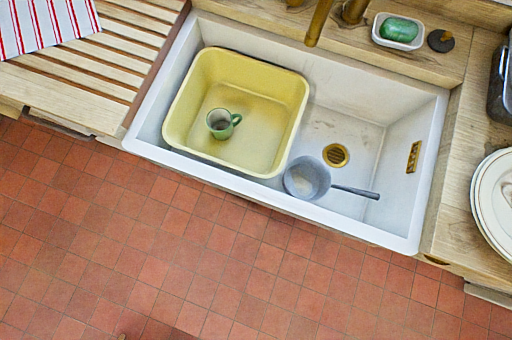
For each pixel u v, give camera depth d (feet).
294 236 4.370
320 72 2.133
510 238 1.439
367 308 4.117
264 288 4.171
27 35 1.811
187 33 1.990
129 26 1.865
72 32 1.821
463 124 1.690
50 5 1.873
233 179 1.721
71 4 1.878
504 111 1.553
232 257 4.278
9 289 4.125
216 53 2.239
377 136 2.541
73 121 1.678
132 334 3.992
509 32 1.653
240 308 4.097
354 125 2.566
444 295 4.176
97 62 1.771
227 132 2.282
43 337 3.969
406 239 1.643
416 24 1.747
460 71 1.785
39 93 1.709
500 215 1.508
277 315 4.079
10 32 1.815
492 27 1.837
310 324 4.053
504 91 1.542
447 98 1.882
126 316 4.051
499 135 1.675
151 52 1.793
